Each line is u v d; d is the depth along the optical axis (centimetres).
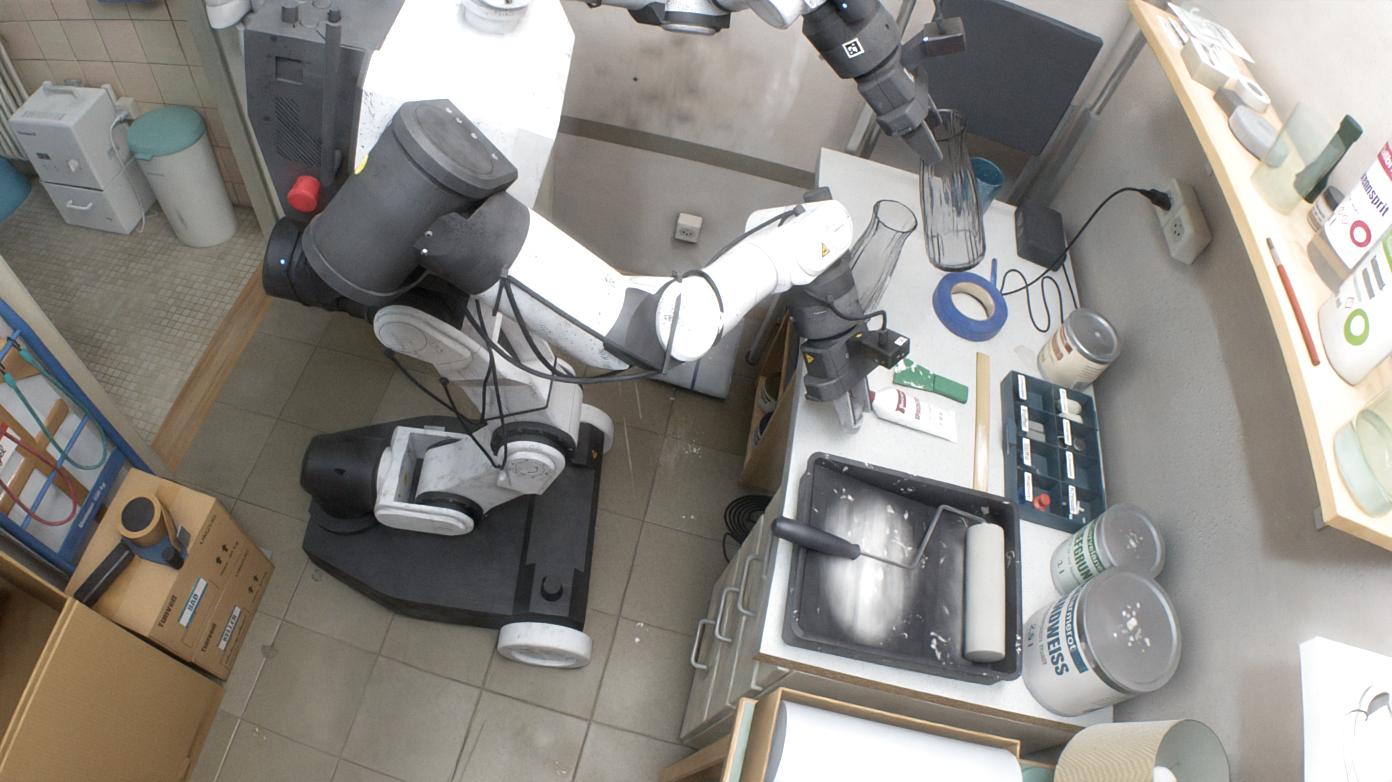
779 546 93.3
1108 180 110.7
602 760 154.2
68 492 138.8
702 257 199.7
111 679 113.1
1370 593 43.5
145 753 127.0
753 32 139.4
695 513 182.8
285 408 198.1
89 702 107.9
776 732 78.3
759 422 178.2
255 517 182.4
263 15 59.4
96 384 149.5
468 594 155.3
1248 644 60.1
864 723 76.9
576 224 203.8
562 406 120.6
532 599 150.3
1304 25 55.9
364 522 161.1
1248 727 56.2
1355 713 31.6
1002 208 126.2
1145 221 97.5
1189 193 83.5
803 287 83.2
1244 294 71.4
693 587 173.5
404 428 155.5
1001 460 99.2
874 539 90.6
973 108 115.6
